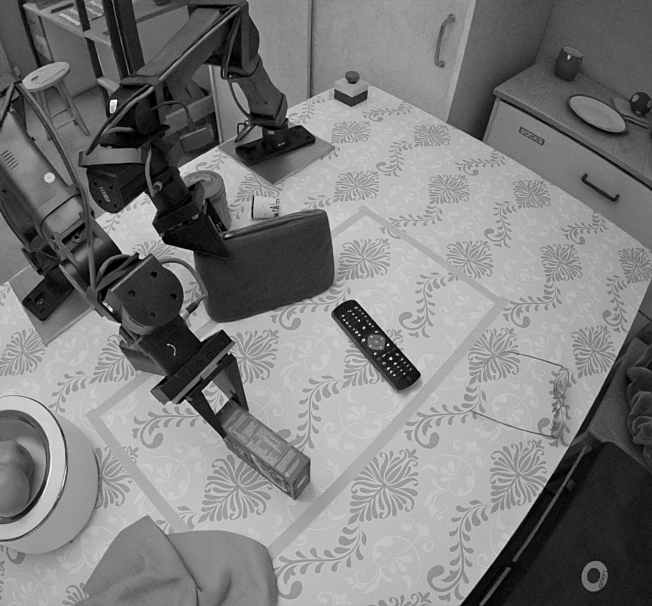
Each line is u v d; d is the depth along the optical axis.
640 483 0.905
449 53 1.081
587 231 0.939
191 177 0.818
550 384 0.718
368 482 0.622
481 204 0.966
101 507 0.577
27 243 0.613
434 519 0.592
